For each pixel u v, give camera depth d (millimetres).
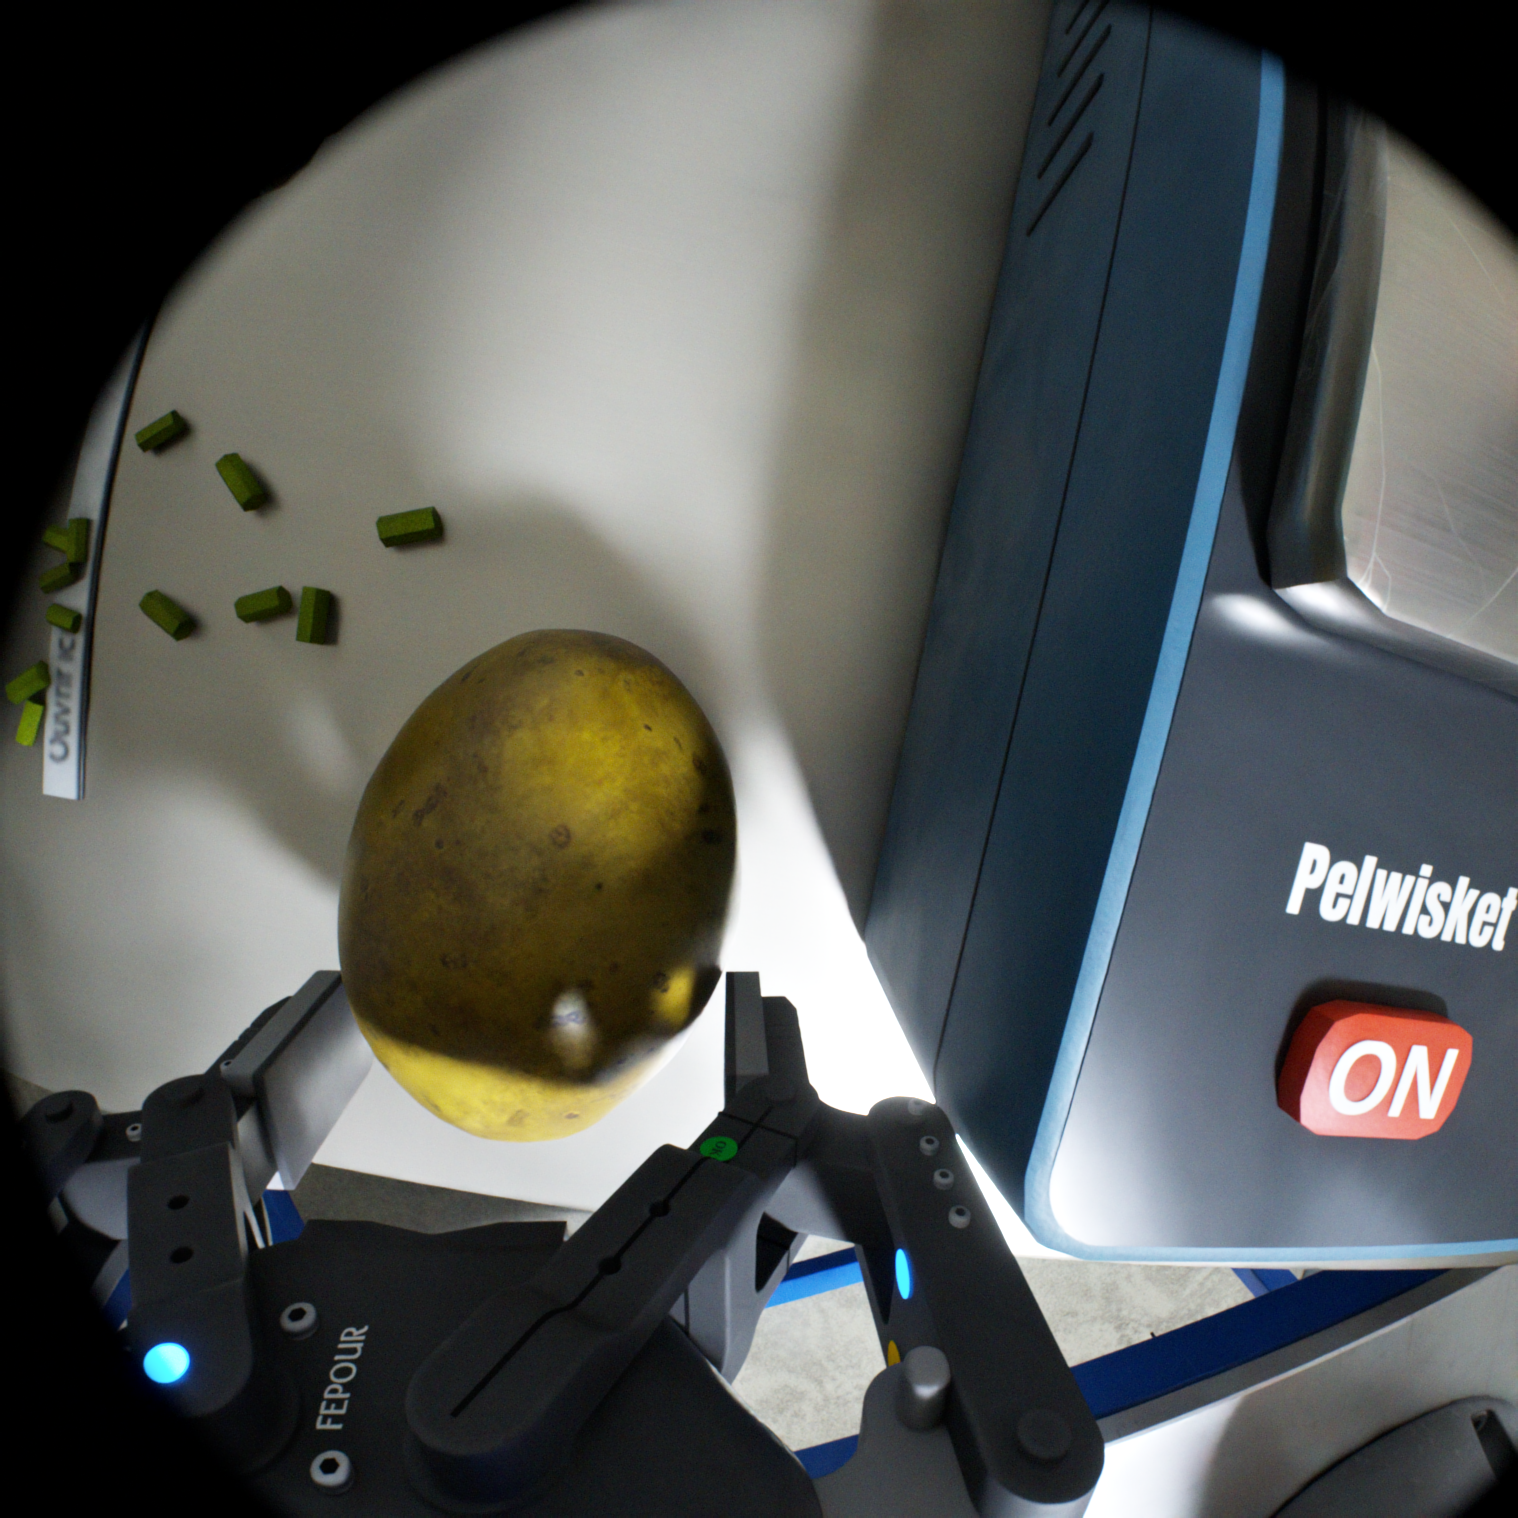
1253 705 81
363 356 150
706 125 151
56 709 151
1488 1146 100
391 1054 120
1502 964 93
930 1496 67
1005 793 109
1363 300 63
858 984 196
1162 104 88
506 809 110
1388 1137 91
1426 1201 100
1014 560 122
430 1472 56
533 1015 114
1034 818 99
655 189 152
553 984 114
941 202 162
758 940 189
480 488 160
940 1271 85
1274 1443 349
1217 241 75
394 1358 68
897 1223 93
